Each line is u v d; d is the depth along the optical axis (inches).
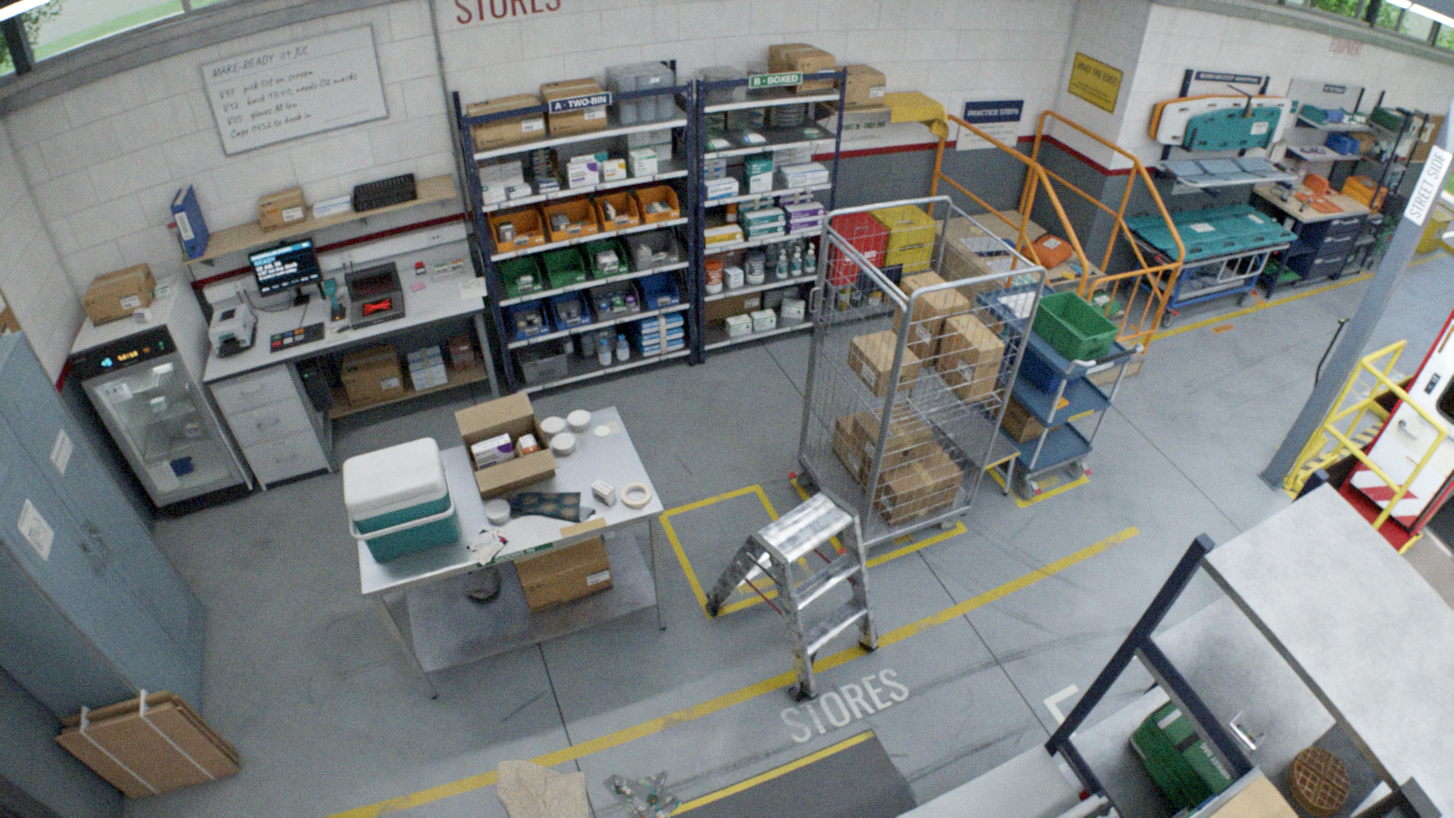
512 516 114.28
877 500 138.41
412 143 149.44
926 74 187.48
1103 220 212.01
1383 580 56.60
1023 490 165.72
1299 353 216.22
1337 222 228.43
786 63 159.43
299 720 121.43
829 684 132.33
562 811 112.84
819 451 153.53
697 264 179.74
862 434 148.20
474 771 117.61
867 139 194.62
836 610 130.62
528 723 124.89
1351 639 52.16
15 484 79.14
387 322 151.29
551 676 132.01
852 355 137.84
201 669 126.24
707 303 196.69
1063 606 144.58
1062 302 154.33
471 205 162.64
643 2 148.92
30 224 114.46
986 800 81.91
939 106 182.01
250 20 116.50
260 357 142.48
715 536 157.22
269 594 141.21
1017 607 144.57
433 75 141.73
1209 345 215.96
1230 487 169.74
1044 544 156.54
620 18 149.50
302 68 128.37
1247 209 228.26
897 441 143.89
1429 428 146.45
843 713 128.02
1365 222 239.80
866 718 127.31
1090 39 187.93
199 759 105.94
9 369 82.07
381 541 103.95
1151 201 215.12
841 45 173.24
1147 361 207.64
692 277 180.47
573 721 125.66
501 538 110.94
